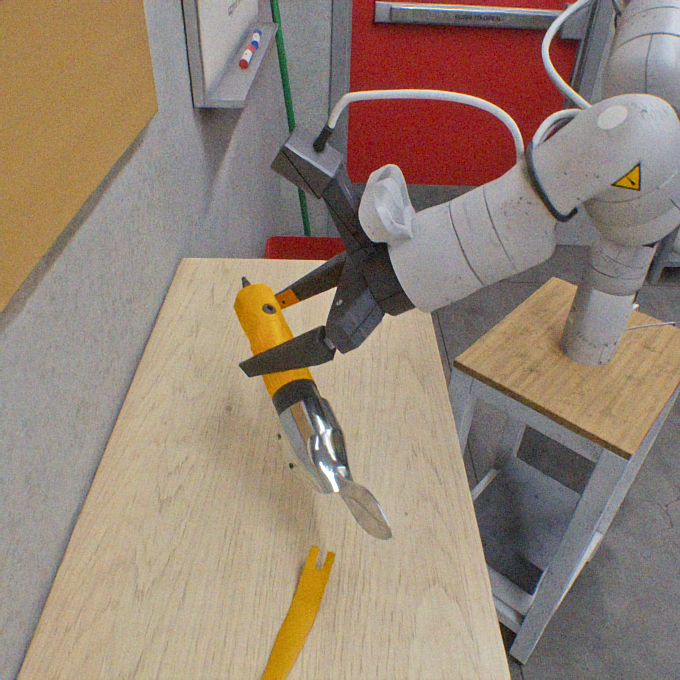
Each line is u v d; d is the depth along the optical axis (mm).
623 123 351
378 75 2400
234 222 1341
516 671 1256
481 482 1491
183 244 867
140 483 521
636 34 403
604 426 872
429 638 421
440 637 422
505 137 2565
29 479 418
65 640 409
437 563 469
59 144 417
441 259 421
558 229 2762
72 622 420
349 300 450
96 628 417
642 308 2400
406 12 2202
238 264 824
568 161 373
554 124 421
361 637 420
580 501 935
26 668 393
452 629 427
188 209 893
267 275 804
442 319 2288
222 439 566
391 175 441
